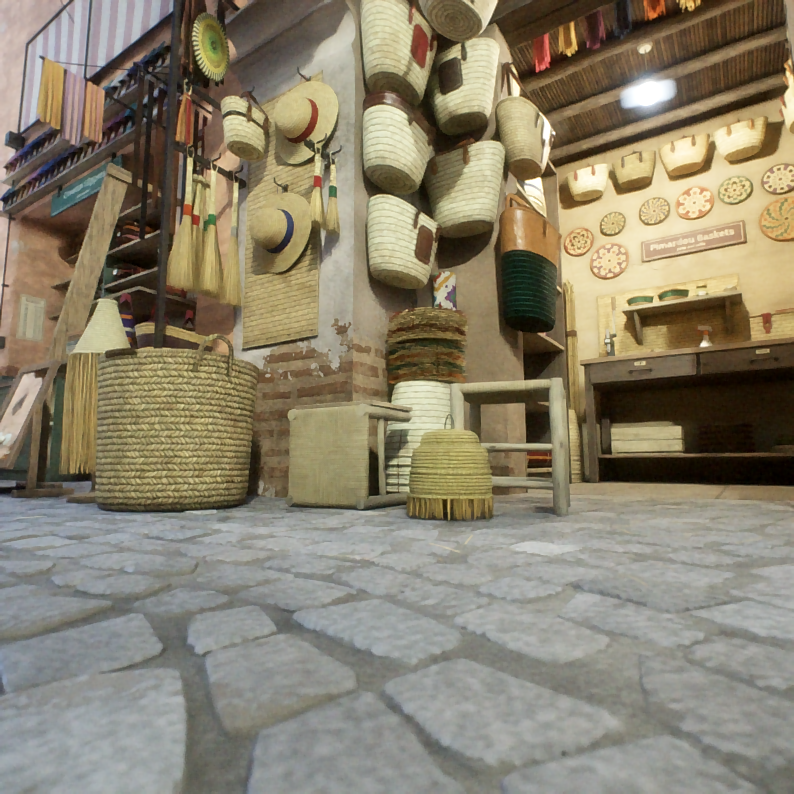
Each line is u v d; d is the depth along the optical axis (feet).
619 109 11.661
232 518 4.301
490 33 7.989
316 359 6.628
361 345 6.454
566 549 2.649
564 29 8.522
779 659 1.160
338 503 4.934
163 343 6.708
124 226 13.655
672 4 8.989
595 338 12.837
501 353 7.313
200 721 0.934
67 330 9.112
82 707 0.938
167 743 0.822
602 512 4.558
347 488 4.893
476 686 1.030
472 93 7.355
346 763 0.767
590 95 11.213
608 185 13.056
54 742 0.827
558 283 11.190
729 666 1.131
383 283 6.941
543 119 7.419
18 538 3.141
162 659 1.229
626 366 10.773
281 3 7.286
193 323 8.809
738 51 9.709
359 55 6.874
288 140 7.097
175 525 3.779
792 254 10.812
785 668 1.112
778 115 11.208
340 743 0.825
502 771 0.768
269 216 6.684
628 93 10.791
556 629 1.385
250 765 0.791
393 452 5.946
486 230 7.545
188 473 4.776
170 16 11.765
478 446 4.187
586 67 10.418
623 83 10.861
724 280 11.425
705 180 11.857
